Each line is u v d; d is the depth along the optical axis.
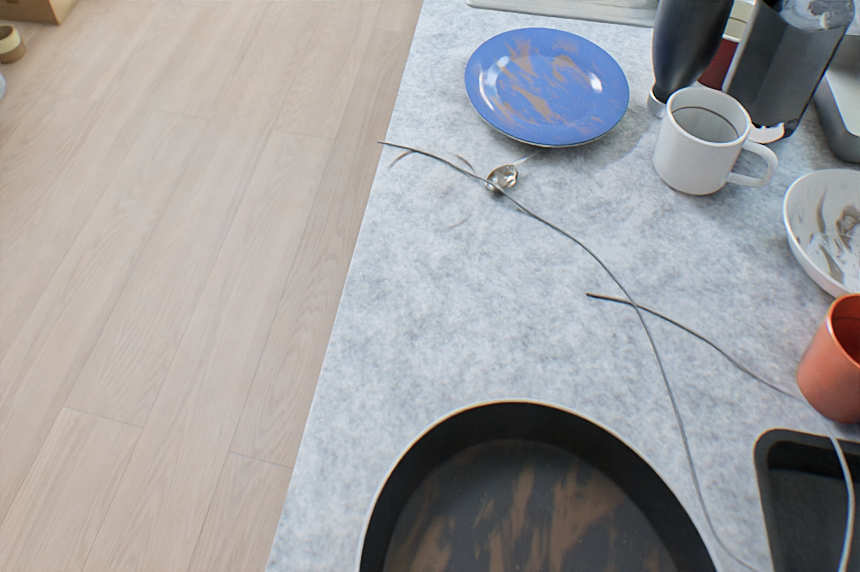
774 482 0.578
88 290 1.718
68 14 2.518
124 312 1.670
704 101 0.792
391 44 2.309
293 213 1.848
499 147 0.851
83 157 2.029
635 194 0.792
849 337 0.626
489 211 0.786
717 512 0.567
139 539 1.331
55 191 1.945
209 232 1.820
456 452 0.603
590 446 0.587
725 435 0.607
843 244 0.725
